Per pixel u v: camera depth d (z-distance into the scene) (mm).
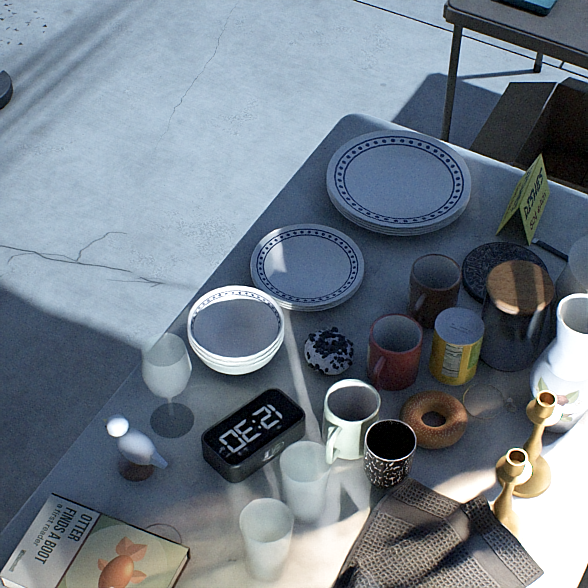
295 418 1755
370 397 1747
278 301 1938
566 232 2086
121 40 3681
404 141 2191
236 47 3659
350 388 1754
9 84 3460
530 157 3183
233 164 3294
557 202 2137
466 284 1981
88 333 2882
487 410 1824
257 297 1878
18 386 2770
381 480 1682
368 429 1676
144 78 3551
